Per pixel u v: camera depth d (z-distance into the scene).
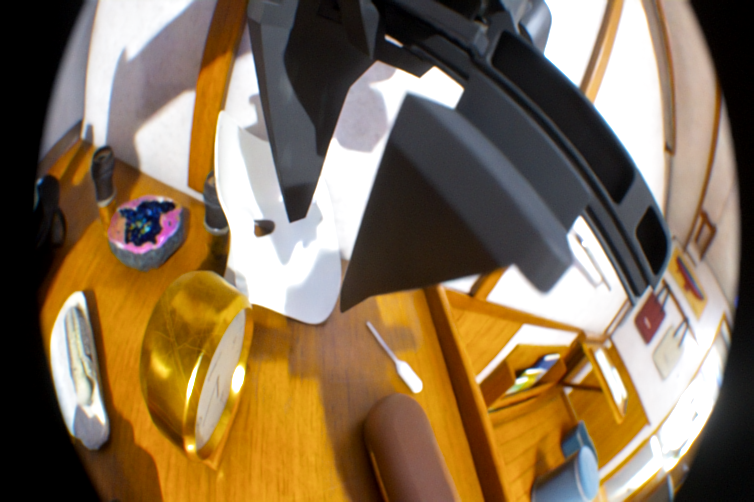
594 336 0.888
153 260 0.130
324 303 0.243
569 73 0.240
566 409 1.607
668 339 0.718
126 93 0.127
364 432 0.164
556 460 1.081
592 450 1.029
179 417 0.052
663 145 0.365
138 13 0.085
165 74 0.149
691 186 0.296
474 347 0.535
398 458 0.139
